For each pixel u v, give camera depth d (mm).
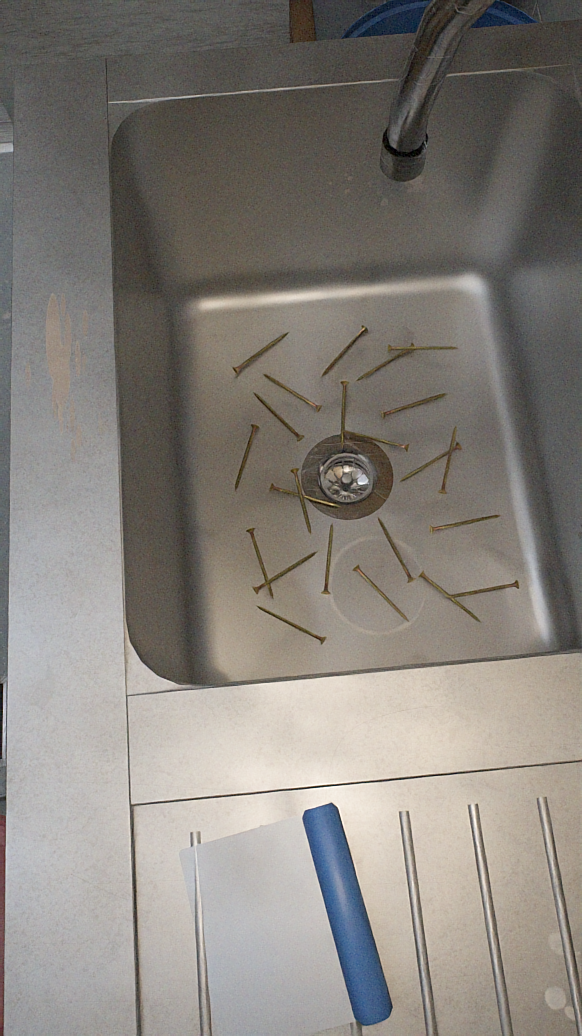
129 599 602
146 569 675
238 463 929
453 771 557
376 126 780
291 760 560
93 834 547
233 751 562
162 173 803
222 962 527
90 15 1441
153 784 556
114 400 644
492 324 973
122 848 544
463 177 852
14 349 658
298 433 940
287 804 558
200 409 948
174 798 554
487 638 866
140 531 667
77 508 617
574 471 802
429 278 990
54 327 663
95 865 541
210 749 563
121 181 744
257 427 936
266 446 935
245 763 560
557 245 799
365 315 985
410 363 965
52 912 533
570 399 798
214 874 542
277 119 762
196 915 536
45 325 664
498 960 526
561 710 568
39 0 1406
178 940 534
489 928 532
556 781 561
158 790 555
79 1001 517
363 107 759
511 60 742
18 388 648
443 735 564
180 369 955
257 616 876
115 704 573
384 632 869
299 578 888
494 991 523
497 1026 517
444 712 569
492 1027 517
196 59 746
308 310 988
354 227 906
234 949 528
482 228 923
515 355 938
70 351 657
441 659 860
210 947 531
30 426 638
